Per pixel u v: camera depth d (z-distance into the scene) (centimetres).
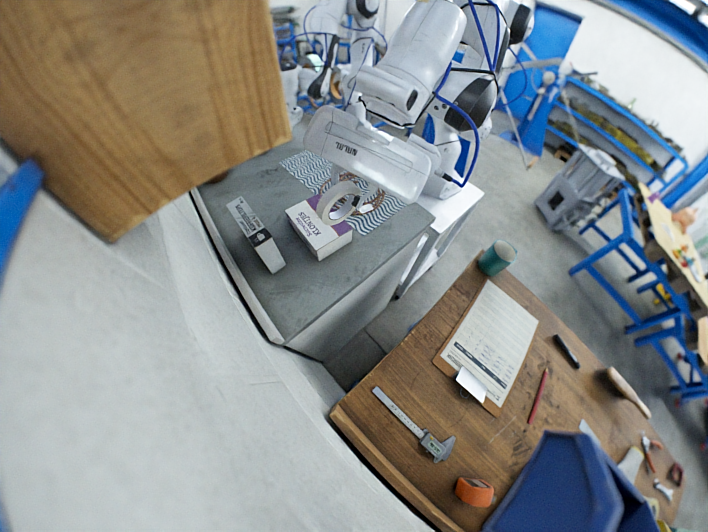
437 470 33.9
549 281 153.5
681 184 135.9
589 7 115.0
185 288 20.3
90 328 6.1
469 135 57.4
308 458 17.3
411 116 22.9
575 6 129.6
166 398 8.4
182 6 5.2
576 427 34.9
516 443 35.4
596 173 128.5
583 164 138.5
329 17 50.4
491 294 55.4
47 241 5.1
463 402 41.4
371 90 19.3
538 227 187.3
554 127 255.7
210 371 14.7
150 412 6.8
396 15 354.2
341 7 49.0
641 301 140.9
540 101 222.3
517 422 38.0
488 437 36.9
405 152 25.8
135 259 13.3
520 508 6.6
